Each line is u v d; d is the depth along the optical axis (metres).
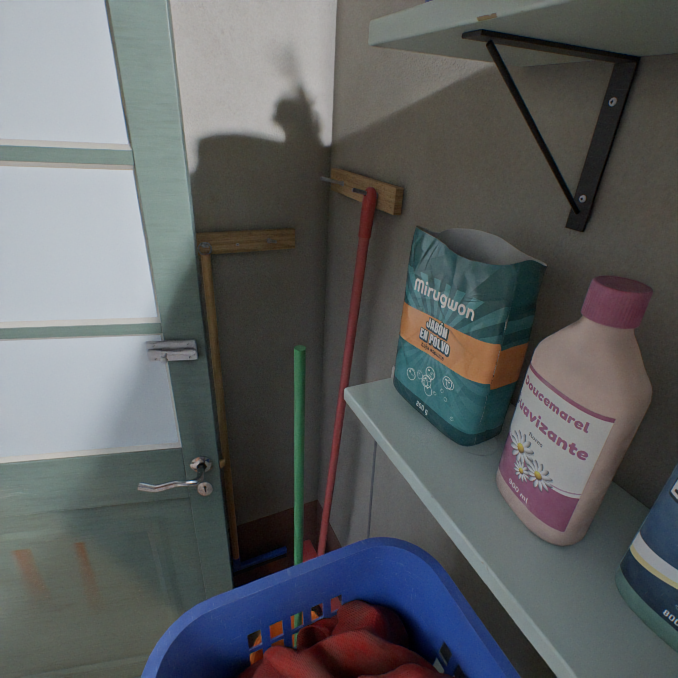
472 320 0.469
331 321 1.223
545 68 0.498
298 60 0.931
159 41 0.588
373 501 1.152
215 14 0.834
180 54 0.839
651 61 0.400
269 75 0.920
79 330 0.764
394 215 0.838
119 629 1.206
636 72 0.413
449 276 0.490
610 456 0.357
